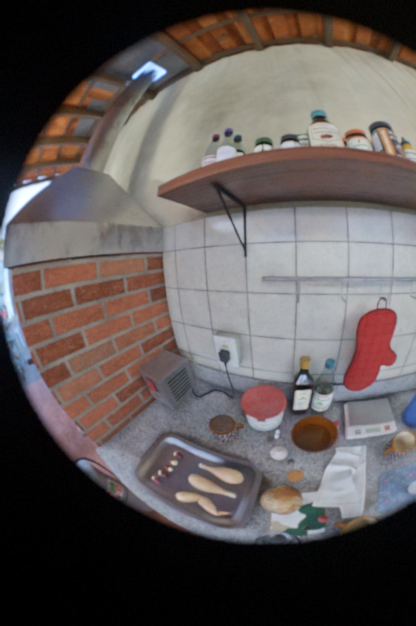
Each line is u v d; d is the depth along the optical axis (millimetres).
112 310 318
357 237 380
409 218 324
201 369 570
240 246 464
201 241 495
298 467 193
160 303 534
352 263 393
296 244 424
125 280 377
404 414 243
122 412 226
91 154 242
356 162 182
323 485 110
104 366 240
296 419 388
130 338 372
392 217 342
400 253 350
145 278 464
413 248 334
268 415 330
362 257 384
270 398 401
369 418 295
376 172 196
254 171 241
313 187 308
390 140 174
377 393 399
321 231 403
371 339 338
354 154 174
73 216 164
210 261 495
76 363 143
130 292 396
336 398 442
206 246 492
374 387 401
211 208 438
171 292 562
